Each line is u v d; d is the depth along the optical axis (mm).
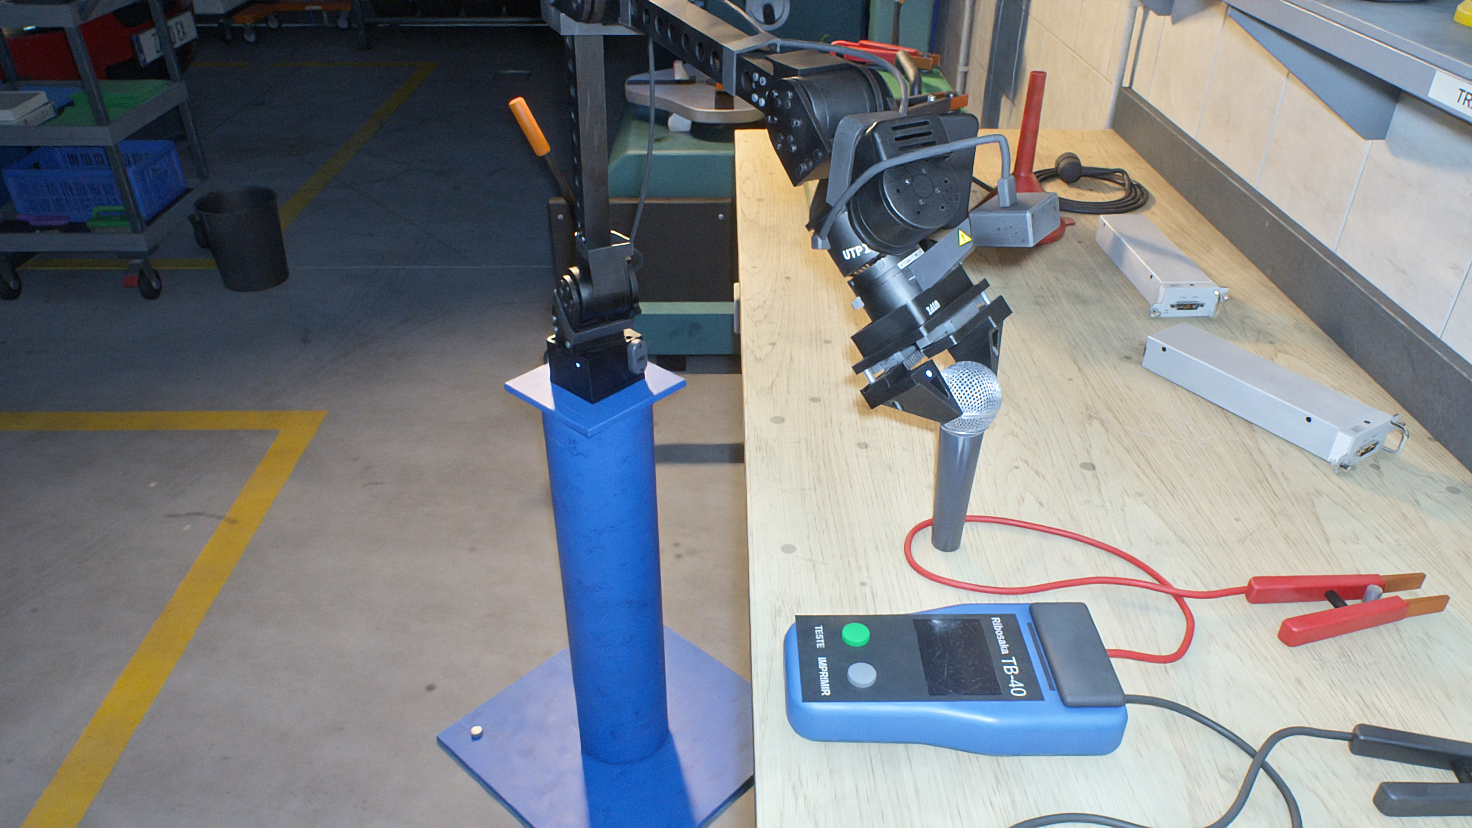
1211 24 1428
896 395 716
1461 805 606
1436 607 751
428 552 2218
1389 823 610
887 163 650
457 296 3271
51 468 2479
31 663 1946
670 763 1738
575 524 1471
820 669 663
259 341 3018
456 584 2133
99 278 3382
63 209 3341
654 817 1650
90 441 2577
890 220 669
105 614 2057
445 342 3014
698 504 2361
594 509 1446
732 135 2651
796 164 740
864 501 873
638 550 1511
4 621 2040
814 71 742
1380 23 768
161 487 2415
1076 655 663
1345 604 748
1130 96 1666
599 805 1669
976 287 747
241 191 3329
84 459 2511
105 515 2326
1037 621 691
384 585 2130
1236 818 613
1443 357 941
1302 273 1170
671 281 2696
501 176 4207
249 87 5336
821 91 721
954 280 740
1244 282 1238
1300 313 1169
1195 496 880
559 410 1358
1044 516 856
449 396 2759
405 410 2700
